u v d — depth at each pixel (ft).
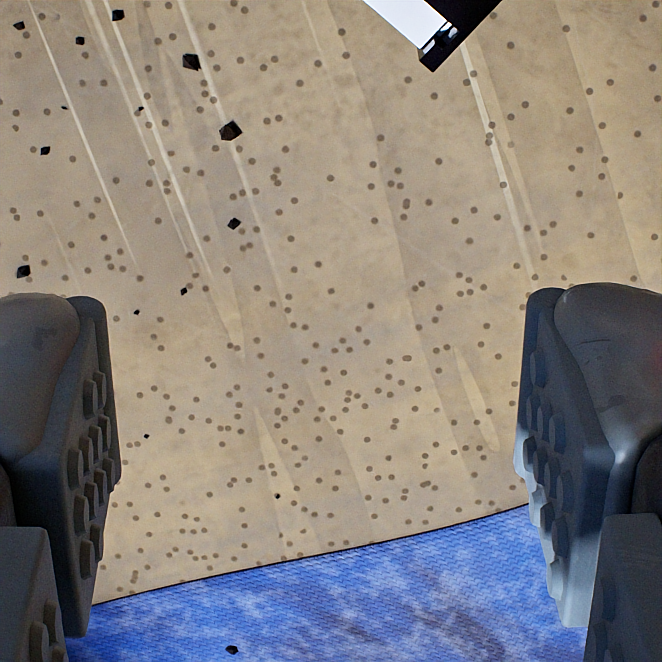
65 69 0.878
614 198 0.904
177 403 0.972
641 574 0.296
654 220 0.909
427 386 0.962
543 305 0.382
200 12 0.861
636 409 0.338
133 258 0.929
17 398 0.344
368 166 0.900
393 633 1.040
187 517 1.009
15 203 0.915
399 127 0.889
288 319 0.944
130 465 0.993
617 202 0.905
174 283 0.936
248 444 0.984
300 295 0.937
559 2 0.853
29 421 0.337
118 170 0.904
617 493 0.336
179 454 0.988
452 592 1.025
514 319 0.940
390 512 1.004
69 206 0.915
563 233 0.915
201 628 1.043
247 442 0.983
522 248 0.920
